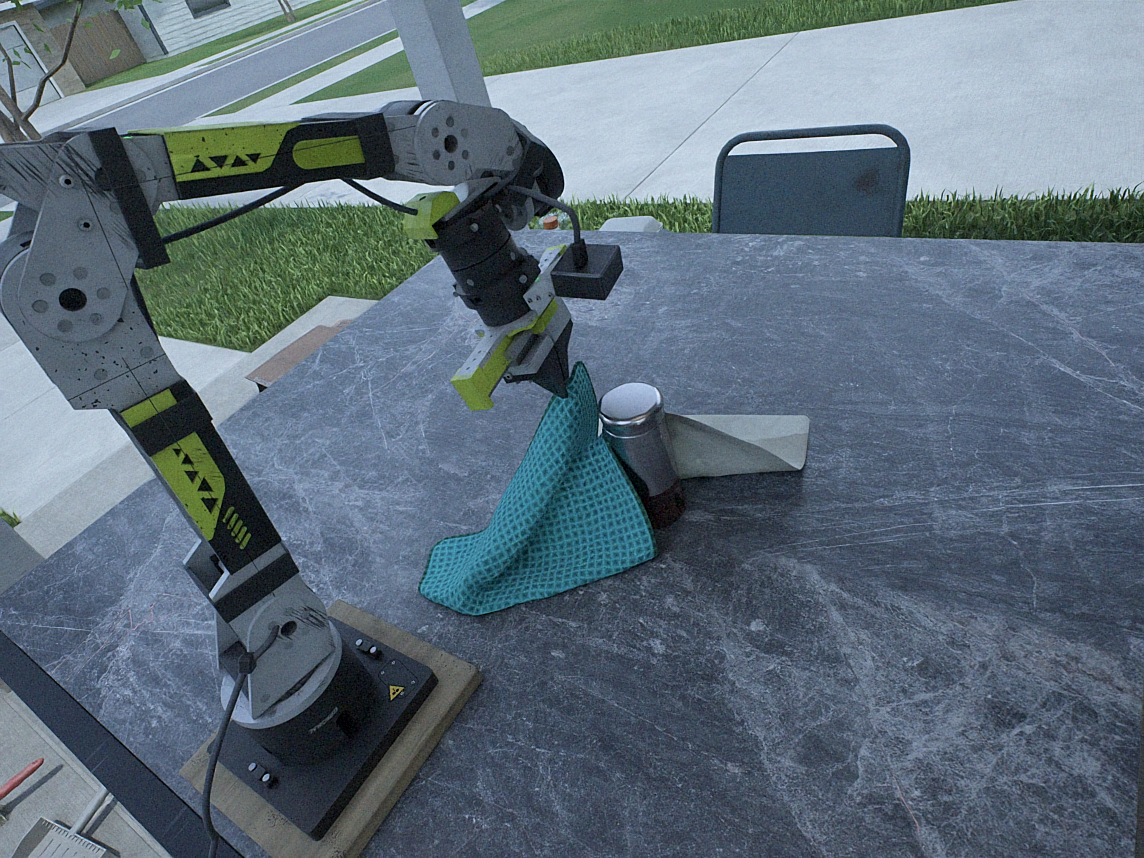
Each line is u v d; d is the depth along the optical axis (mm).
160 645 735
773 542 639
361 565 753
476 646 632
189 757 617
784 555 625
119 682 709
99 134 342
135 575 838
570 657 599
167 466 410
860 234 1614
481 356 547
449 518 776
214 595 458
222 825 559
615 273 527
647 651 585
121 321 377
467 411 931
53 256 344
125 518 939
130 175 355
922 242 973
